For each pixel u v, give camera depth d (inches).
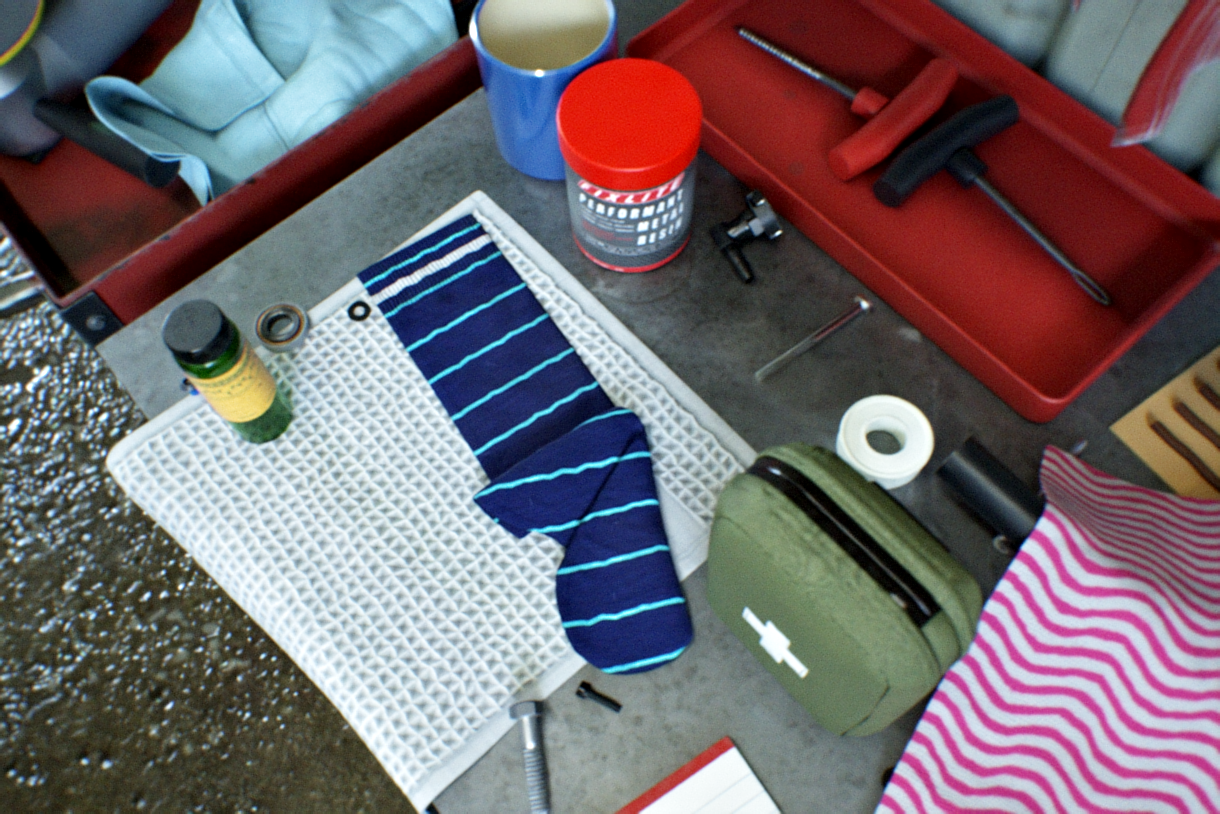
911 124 24.37
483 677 20.06
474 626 20.51
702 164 25.31
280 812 51.71
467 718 19.71
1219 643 17.39
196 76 30.13
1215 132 23.34
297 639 20.62
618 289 23.88
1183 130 23.69
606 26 23.53
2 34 25.83
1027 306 22.93
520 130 23.79
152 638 55.94
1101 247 23.49
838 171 24.44
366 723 19.75
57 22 28.24
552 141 23.88
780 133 25.40
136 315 26.97
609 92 21.52
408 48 29.49
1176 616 17.48
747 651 20.13
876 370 22.62
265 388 21.16
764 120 25.60
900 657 14.69
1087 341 22.48
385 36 29.45
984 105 24.31
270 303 24.23
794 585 15.29
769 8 27.21
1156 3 21.96
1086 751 17.98
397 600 20.81
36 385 63.21
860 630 14.81
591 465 21.35
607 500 21.09
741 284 23.76
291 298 24.26
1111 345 22.38
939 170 24.09
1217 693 17.14
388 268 24.21
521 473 21.19
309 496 21.90
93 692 54.85
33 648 56.04
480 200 25.07
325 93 27.81
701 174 25.18
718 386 22.66
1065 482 20.37
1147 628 17.40
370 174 25.73
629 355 22.97
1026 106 25.14
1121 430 21.62
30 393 62.98
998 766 18.40
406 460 22.15
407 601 20.80
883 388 22.43
